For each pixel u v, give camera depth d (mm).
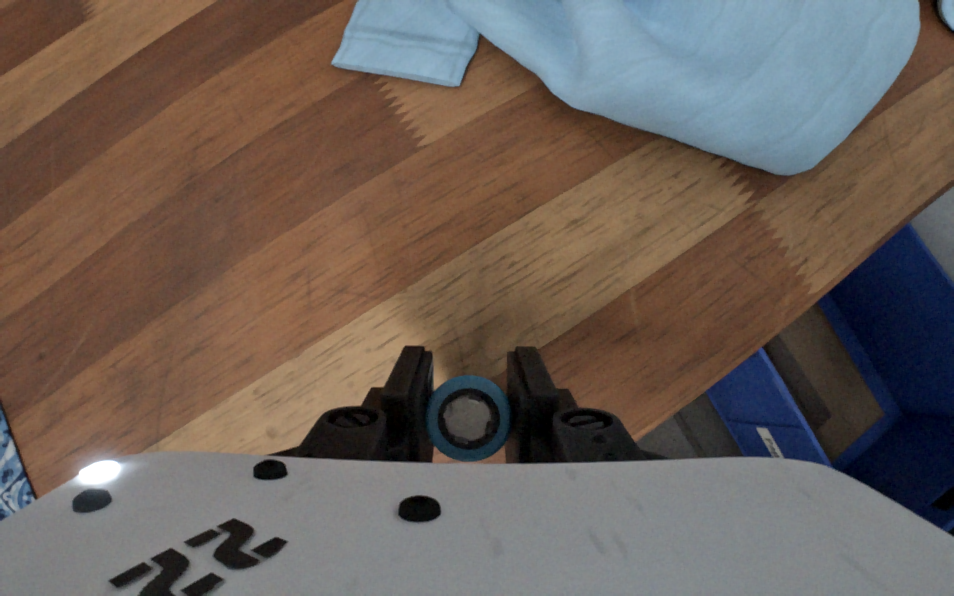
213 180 191
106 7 214
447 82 191
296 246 184
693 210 181
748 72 155
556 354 173
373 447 78
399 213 185
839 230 178
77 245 189
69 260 187
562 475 55
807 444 689
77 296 184
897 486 762
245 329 179
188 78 202
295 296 181
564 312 176
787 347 961
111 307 183
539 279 179
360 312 179
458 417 107
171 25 209
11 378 178
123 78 204
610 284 177
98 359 179
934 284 727
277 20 206
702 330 173
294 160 191
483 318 177
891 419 935
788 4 152
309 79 198
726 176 184
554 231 182
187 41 206
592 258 179
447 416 109
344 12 205
